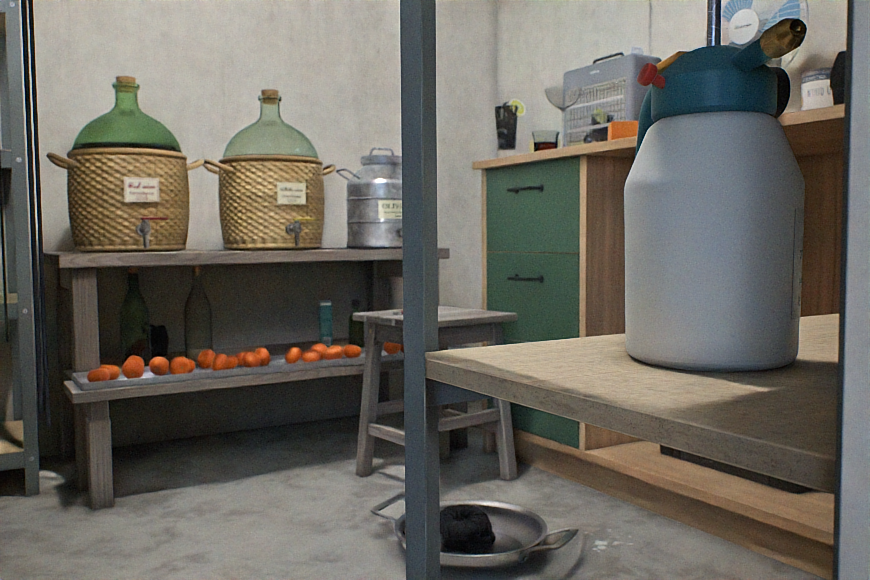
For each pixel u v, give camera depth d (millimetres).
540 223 2157
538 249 2169
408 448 640
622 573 1548
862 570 267
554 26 2898
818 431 375
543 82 2964
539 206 2158
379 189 2521
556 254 2105
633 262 573
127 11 2481
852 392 268
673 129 550
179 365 2039
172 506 1959
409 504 643
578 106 2353
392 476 2191
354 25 2877
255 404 2762
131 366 1997
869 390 263
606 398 455
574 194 2035
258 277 2743
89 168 2111
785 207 531
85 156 2116
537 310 2184
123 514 1905
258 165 2319
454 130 3118
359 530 1787
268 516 1883
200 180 2624
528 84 3041
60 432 2421
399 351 2489
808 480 341
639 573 1547
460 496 2016
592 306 2030
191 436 2654
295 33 2765
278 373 2134
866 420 264
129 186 2103
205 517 1879
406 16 614
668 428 408
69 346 2371
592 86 2306
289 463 2326
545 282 2149
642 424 423
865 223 261
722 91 537
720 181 523
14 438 2161
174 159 2207
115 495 2047
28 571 1580
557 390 483
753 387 485
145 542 1727
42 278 719
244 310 2724
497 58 3204
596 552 1652
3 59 2312
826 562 1512
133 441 2559
